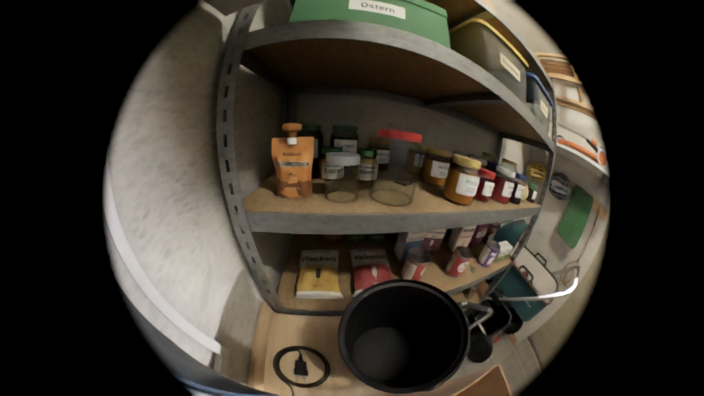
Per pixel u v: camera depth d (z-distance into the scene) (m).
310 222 0.244
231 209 0.213
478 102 0.289
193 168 0.138
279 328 0.305
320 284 0.415
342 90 0.487
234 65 0.120
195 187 0.146
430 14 0.137
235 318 0.189
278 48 0.172
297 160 0.259
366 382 0.107
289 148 0.253
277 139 0.245
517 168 0.774
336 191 0.325
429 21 0.148
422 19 0.147
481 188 0.332
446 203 0.312
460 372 0.481
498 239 0.779
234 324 0.178
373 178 0.398
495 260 0.519
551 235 0.520
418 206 0.288
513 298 0.487
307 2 0.112
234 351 0.135
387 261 0.535
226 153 0.176
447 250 0.631
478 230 0.596
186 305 0.084
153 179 0.064
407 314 0.309
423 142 0.635
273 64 0.238
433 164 0.399
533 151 0.699
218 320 0.139
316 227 0.249
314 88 0.470
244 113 0.254
